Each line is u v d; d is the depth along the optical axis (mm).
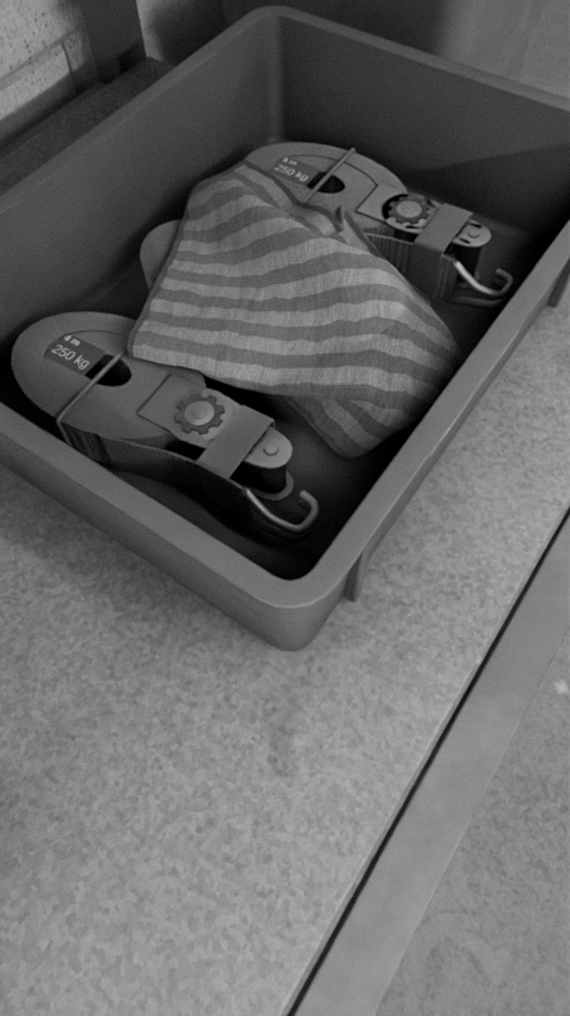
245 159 550
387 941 337
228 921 327
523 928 509
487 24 653
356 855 340
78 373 437
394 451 447
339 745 366
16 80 701
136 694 382
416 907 344
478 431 468
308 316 435
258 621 364
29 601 411
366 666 387
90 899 333
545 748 571
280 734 370
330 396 416
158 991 314
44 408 425
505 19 691
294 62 558
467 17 612
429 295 514
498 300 485
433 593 409
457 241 487
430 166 552
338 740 368
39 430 339
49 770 363
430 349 429
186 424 410
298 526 388
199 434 407
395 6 625
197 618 404
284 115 599
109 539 431
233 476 438
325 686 382
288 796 354
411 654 390
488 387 479
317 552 411
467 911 514
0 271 443
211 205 487
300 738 368
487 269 530
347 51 526
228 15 729
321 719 373
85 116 662
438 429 335
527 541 425
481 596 407
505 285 484
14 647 397
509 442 463
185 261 480
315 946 322
